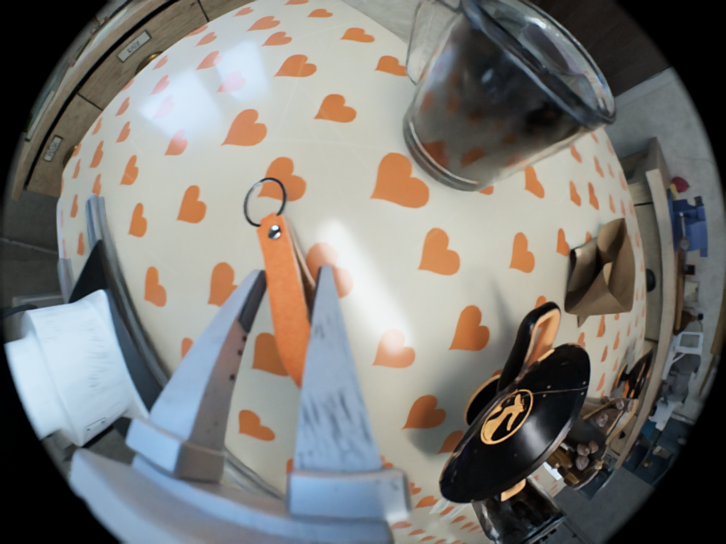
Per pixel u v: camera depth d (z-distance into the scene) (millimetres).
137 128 116
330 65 138
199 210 130
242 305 78
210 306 132
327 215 140
